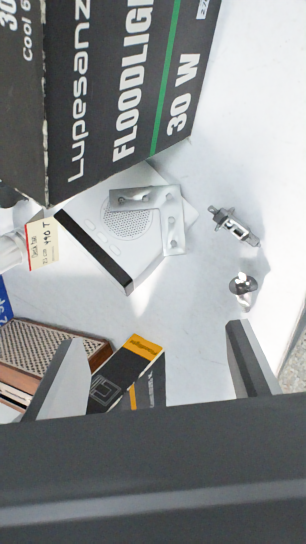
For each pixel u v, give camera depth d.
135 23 0.194
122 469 0.079
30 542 0.071
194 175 0.327
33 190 0.208
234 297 0.370
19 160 0.202
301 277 0.319
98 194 0.338
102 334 0.540
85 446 0.085
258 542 0.066
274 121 0.269
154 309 0.448
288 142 0.271
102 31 0.179
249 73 0.263
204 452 0.080
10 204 0.457
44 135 0.182
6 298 0.645
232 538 0.067
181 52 0.240
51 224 0.464
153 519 0.071
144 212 0.339
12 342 0.584
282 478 0.073
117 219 0.338
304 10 0.228
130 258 0.332
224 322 0.395
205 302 0.396
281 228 0.307
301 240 0.302
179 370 0.481
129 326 0.494
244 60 0.260
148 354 0.465
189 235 0.363
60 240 0.483
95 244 0.333
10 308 0.660
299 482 0.072
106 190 0.339
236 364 0.130
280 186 0.290
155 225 0.337
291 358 1.398
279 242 0.314
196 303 0.404
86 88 0.189
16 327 0.622
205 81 0.282
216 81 0.278
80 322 0.558
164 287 0.419
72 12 0.161
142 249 0.334
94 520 0.073
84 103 0.193
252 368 0.121
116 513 0.073
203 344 0.430
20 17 0.157
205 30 0.250
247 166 0.297
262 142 0.281
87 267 0.480
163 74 0.236
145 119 0.245
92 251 0.332
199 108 0.295
